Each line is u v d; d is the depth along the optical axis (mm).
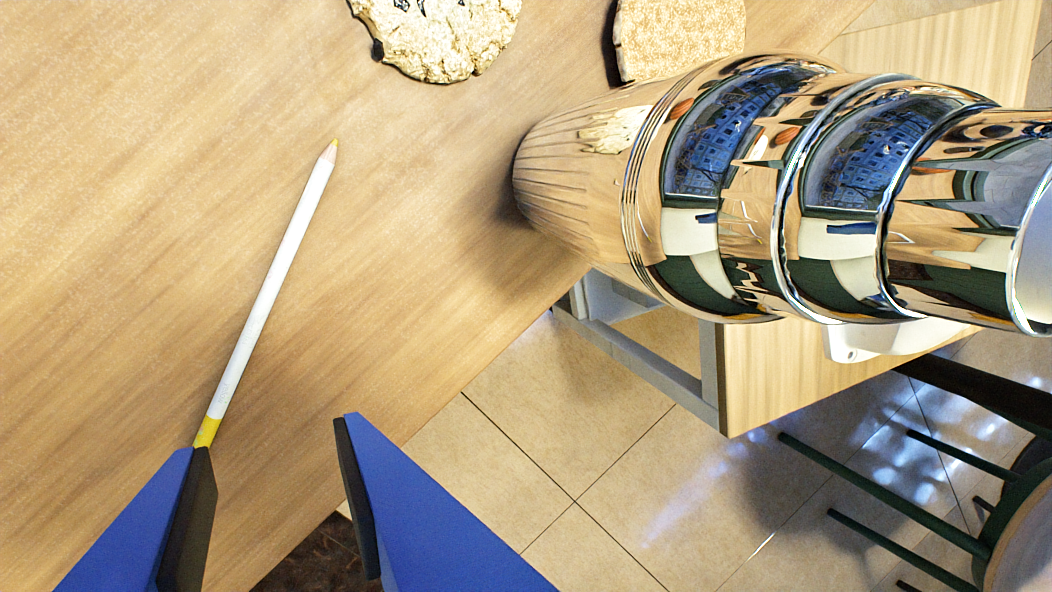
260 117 245
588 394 1079
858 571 1656
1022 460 1770
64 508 268
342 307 285
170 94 231
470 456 1028
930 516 1043
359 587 1034
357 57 251
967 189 97
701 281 154
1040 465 984
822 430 1377
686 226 147
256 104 243
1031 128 94
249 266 263
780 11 320
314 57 245
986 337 1500
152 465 276
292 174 257
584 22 282
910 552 1273
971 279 99
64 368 249
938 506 1701
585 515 1181
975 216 95
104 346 252
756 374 538
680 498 1271
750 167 131
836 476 1460
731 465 1297
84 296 243
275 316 274
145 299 252
